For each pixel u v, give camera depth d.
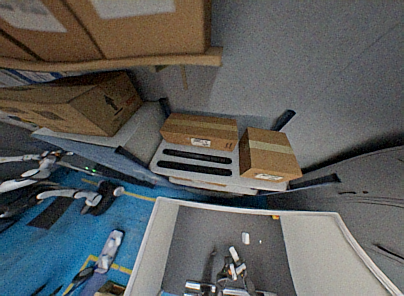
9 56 0.283
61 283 1.060
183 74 0.458
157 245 0.627
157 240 0.626
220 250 0.868
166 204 0.754
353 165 0.615
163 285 0.702
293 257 0.744
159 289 0.679
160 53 0.200
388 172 0.481
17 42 0.252
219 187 0.786
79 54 0.235
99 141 0.394
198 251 0.864
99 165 0.823
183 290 0.687
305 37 0.275
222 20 0.283
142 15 0.148
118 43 0.185
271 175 0.390
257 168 0.360
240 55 0.362
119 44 0.186
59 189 1.002
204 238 0.933
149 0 0.133
